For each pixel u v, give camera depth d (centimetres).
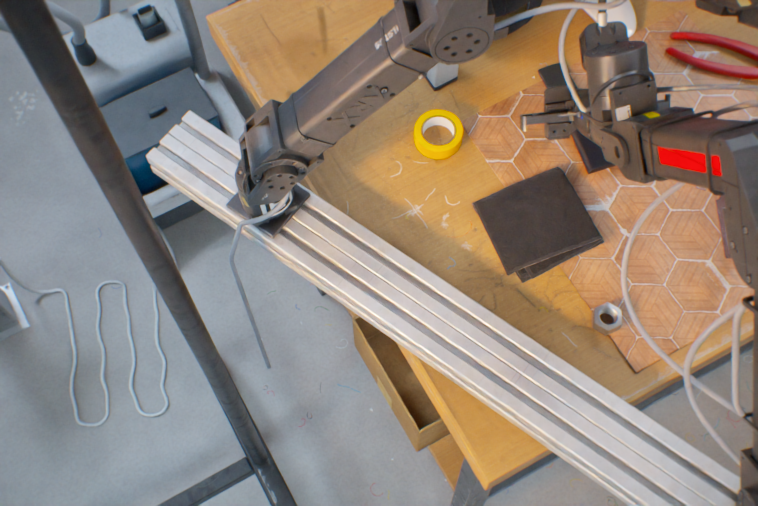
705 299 114.8
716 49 128.4
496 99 126.7
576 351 113.0
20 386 202.1
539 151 123.2
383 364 180.1
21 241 215.1
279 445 195.8
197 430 197.4
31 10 63.2
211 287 209.6
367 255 114.0
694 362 112.2
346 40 131.0
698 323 113.7
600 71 103.2
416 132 122.8
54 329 206.8
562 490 190.9
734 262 80.4
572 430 106.0
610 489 105.7
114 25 204.0
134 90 204.5
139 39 202.5
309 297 208.1
